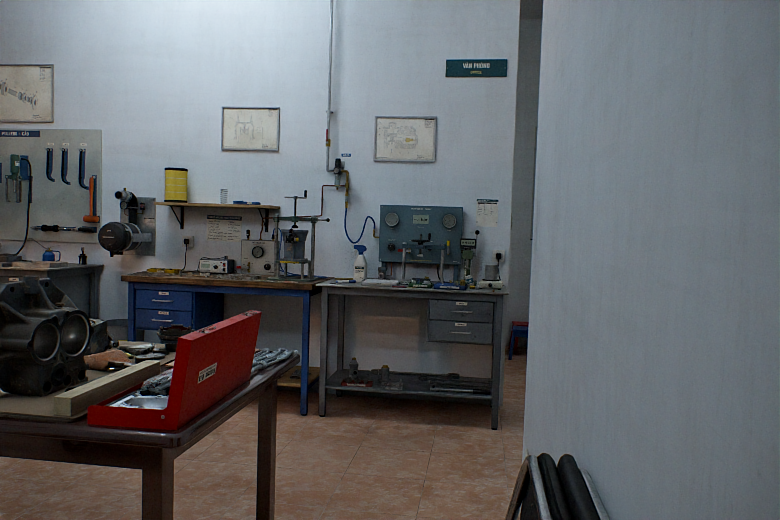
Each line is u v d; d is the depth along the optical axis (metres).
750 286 0.474
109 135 4.802
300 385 4.097
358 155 4.539
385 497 2.896
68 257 4.903
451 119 4.432
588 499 0.935
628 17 0.928
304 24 4.544
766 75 0.461
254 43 4.604
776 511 0.419
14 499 2.753
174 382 1.443
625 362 0.859
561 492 1.010
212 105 4.674
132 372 1.755
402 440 3.683
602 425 0.995
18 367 1.642
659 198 0.727
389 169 4.513
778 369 0.425
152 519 1.506
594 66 1.207
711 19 0.580
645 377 0.755
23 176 4.897
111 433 1.444
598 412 1.031
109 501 2.763
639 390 0.780
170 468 1.537
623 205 0.910
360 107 4.519
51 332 1.694
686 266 0.622
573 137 1.453
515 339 6.406
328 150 4.515
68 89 4.829
